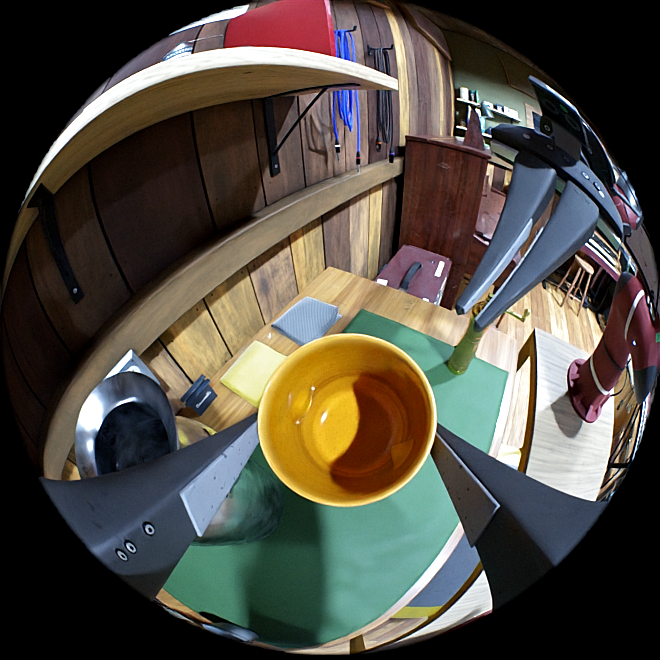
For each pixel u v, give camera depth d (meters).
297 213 0.561
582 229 0.067
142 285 0.348
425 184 0.973
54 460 0.117
